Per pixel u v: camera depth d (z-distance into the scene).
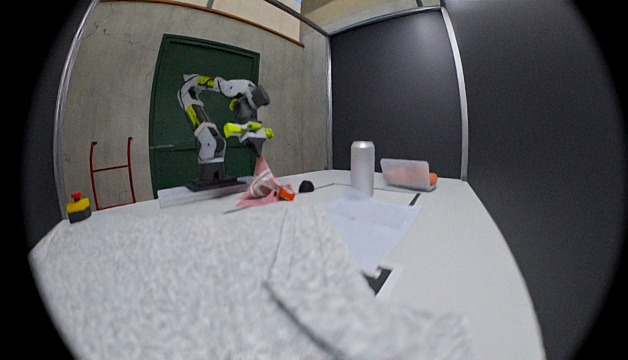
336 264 0.182
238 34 1.522
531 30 0.059
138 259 0.146
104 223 0.206
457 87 0.706
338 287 0.149
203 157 0.519
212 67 1.423
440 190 0.564
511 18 0.086
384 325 0.091
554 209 0.076
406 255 0.210
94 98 0.544
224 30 1.378
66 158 0.393
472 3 0.195
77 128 0.458
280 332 0.102
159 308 0.091
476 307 0.100
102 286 0.073
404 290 0.147
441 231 0.264
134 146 0.961
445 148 0.809
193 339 0.076
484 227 0.249
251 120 0.494
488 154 0.349
